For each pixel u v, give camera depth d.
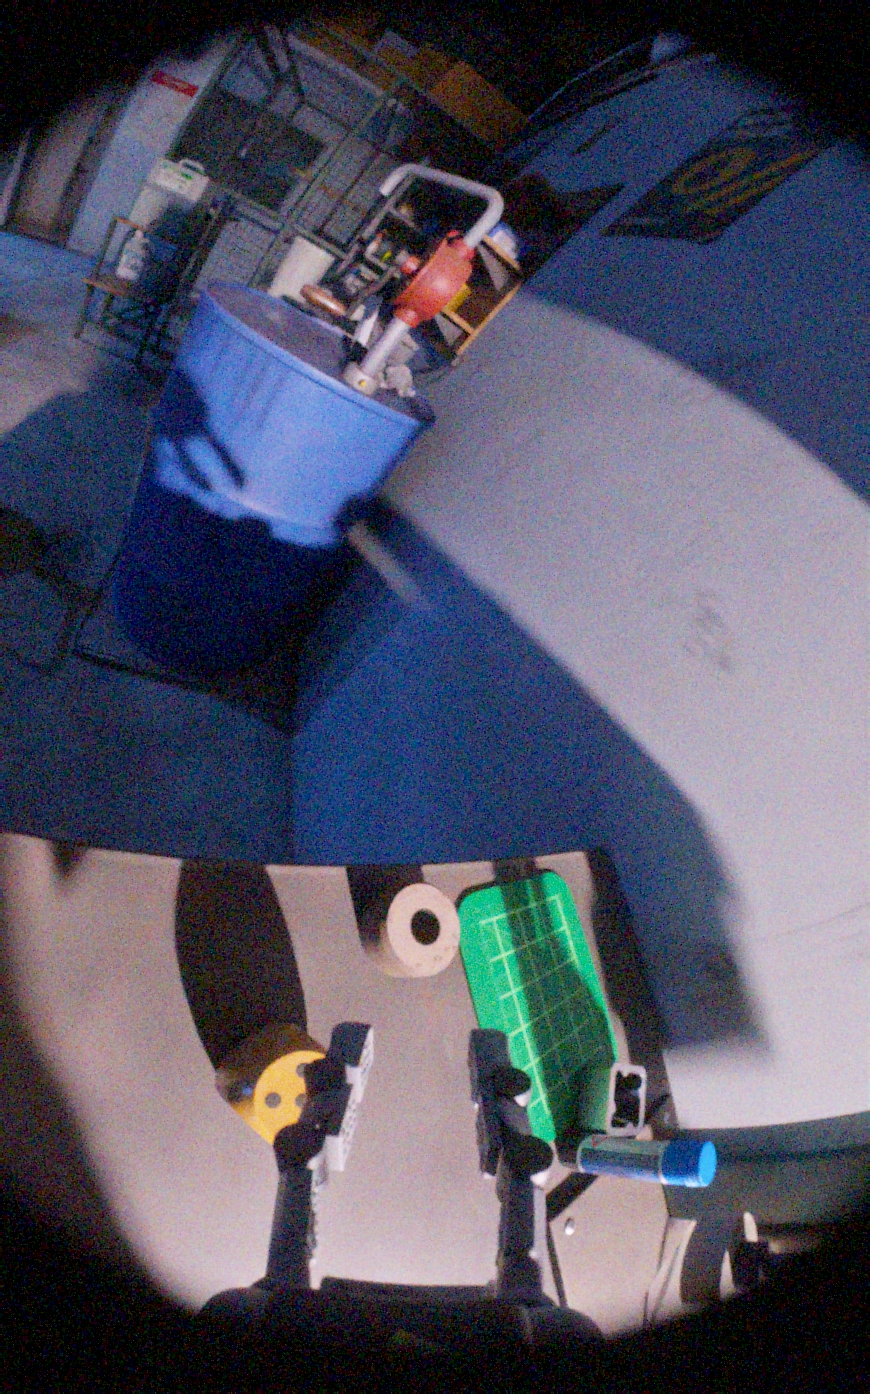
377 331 1.060
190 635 0.931
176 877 0.147
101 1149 0.063
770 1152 0.123
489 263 0.878
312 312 1.060
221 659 1.048
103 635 0.909
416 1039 0.165
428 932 0.198
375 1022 0.160
